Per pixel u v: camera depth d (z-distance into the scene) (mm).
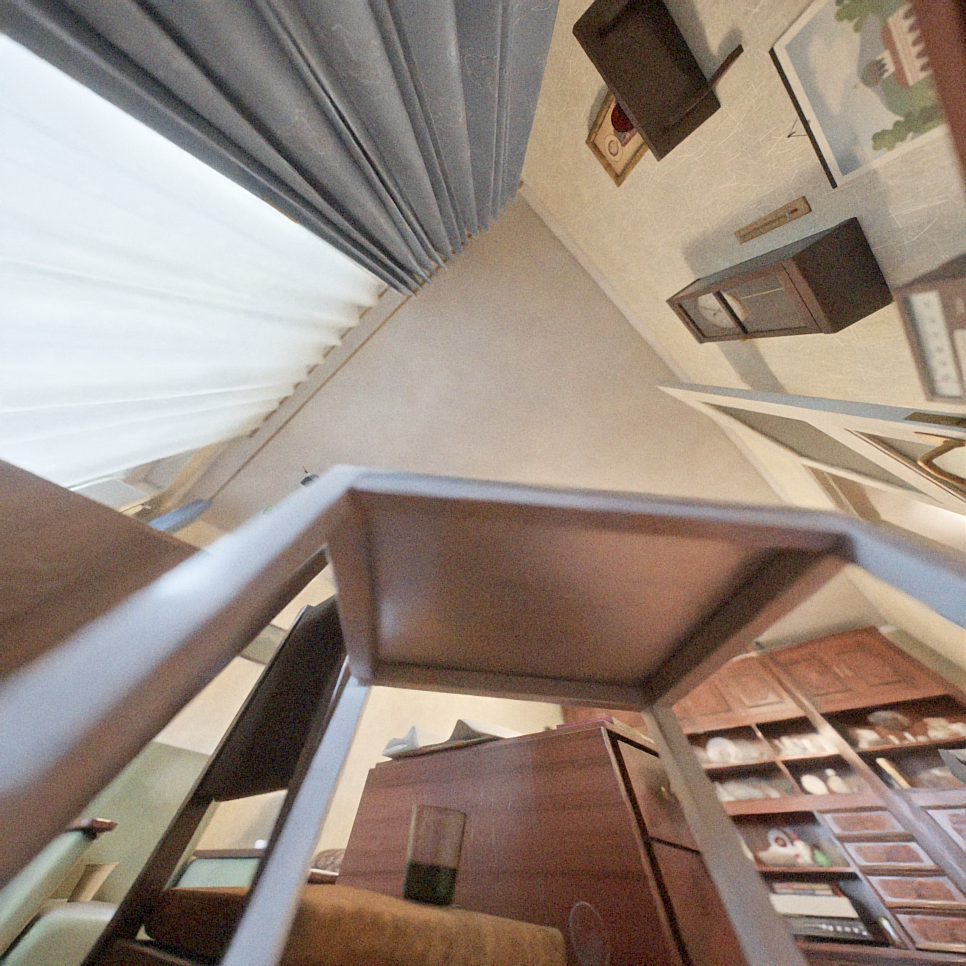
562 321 1659
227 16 339
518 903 503
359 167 665
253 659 2211
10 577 262
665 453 2062
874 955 1725
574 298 1596
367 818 787
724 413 1295
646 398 1864
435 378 1875
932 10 170
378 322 1719
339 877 714
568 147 993
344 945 302
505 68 639
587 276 1540
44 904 954
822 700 2624
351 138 544
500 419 1999
